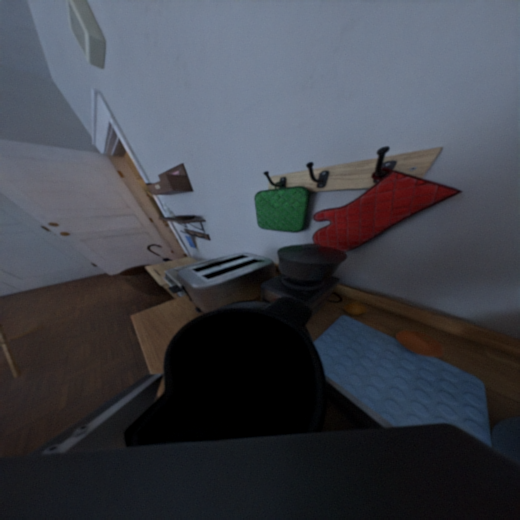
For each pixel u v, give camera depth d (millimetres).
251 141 387
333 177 305
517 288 243
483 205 216
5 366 856
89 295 1525
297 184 362
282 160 365
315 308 317
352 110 243
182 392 68
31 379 788
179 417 58
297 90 271
